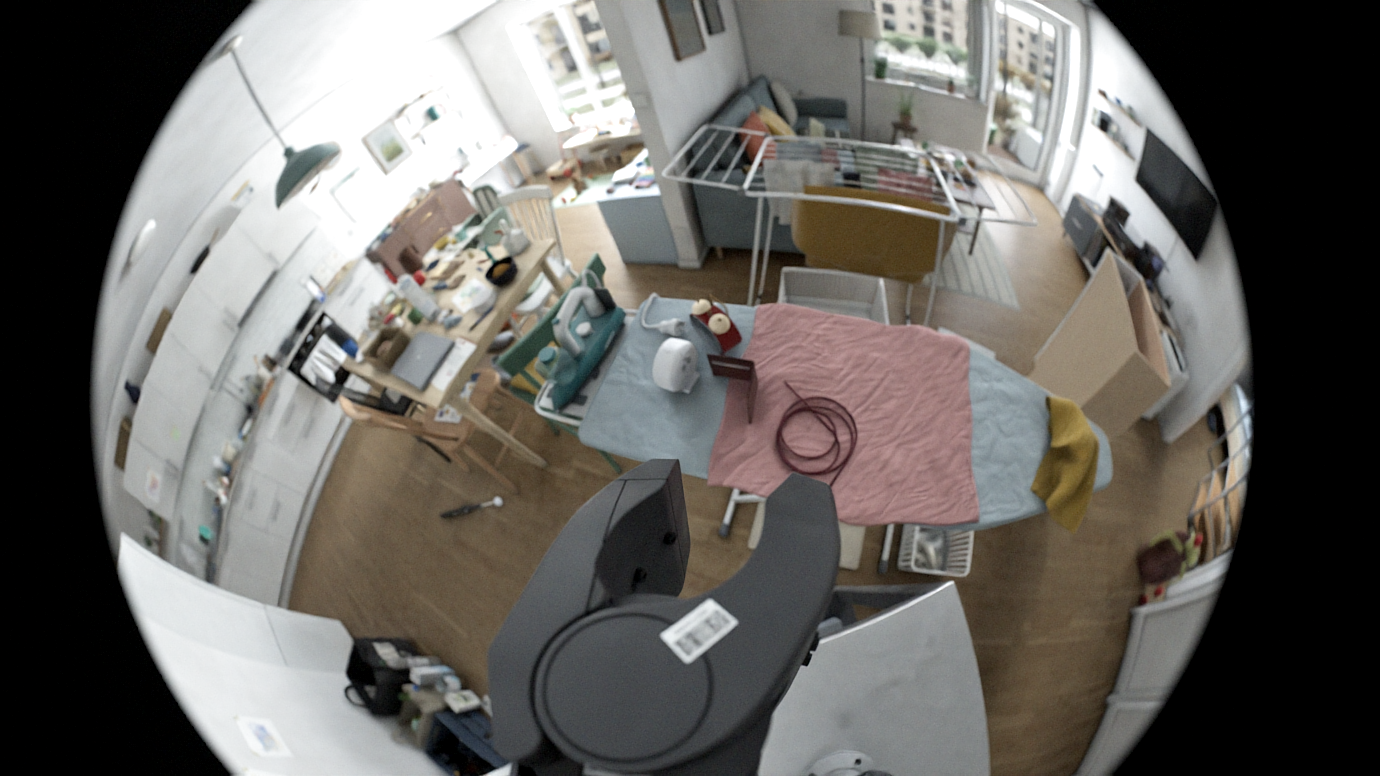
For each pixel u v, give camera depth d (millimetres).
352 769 373
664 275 2180
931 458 464
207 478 1109
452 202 2965
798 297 1768
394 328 1266
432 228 2856
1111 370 482
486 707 1077
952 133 1996
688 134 1615
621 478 135
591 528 104
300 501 1859
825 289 1816
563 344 681
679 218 1845
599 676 60
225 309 1108
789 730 303
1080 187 1315
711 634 68
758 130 1524
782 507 108
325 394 1127
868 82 1997
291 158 551
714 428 592
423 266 1680
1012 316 1412
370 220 2452
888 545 1100
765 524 100
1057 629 636
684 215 1815
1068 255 1469
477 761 846
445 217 2954
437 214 2853
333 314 2033
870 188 1100
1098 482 316
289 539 1704
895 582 1043
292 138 1237
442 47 2119
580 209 3044
